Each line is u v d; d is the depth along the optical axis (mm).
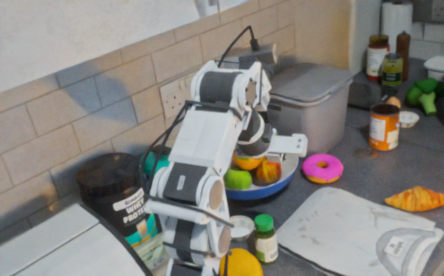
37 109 849
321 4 1419
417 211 981
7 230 874
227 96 583
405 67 1556
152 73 1017
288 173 1097
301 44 1403
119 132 998
